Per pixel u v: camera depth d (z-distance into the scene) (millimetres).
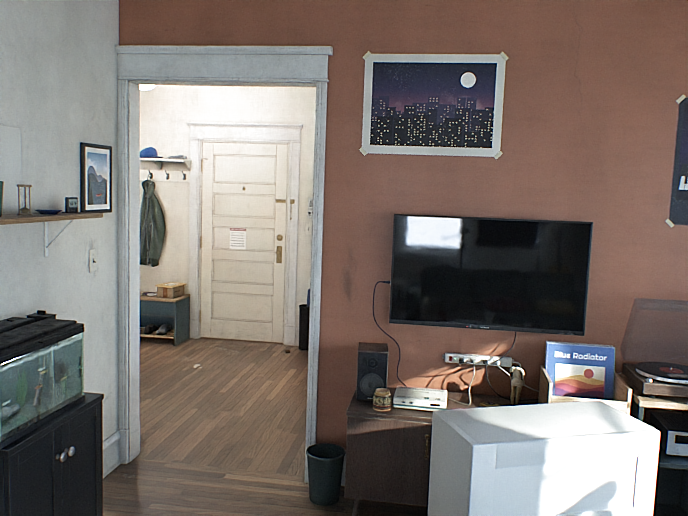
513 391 3129
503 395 3337
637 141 3115
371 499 3031
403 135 3277
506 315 3221
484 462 2193
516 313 3213
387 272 3362
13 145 2651
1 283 2621
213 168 6523
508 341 3305
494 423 2393
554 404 2636
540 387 3138
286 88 6322
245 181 6496
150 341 6526
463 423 2382
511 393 3136
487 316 3236
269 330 6605
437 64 3216
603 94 3116
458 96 3217
